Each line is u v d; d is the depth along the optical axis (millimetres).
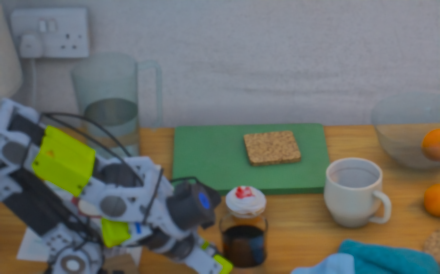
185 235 1264
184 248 1299
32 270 1436
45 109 1831
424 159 1790
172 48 1800
